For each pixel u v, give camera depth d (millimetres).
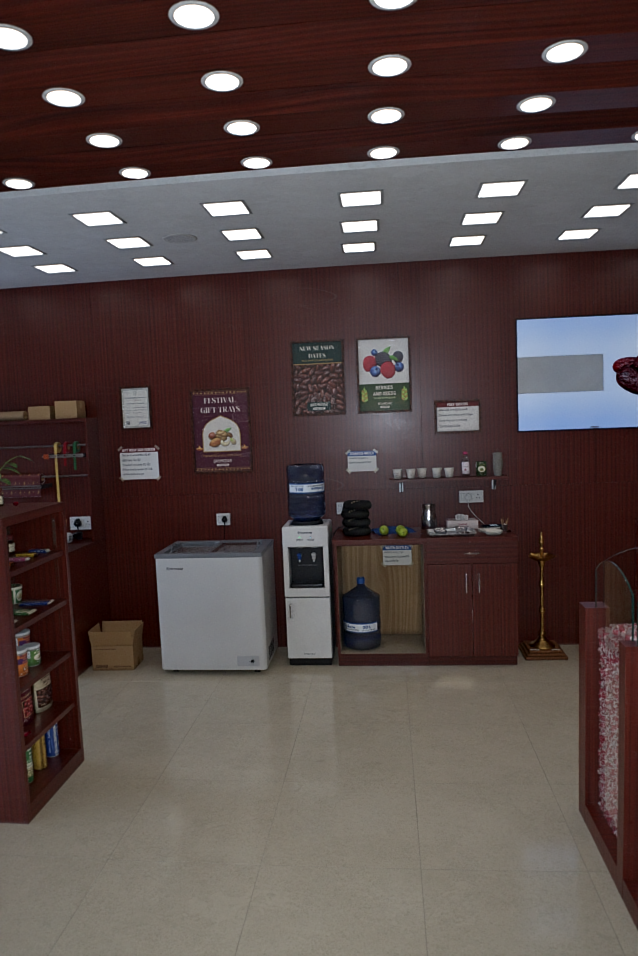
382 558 5036
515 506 4917
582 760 2821
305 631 4738
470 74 2338
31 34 1844
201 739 3709
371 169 3000
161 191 3171
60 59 2122
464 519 4884
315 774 3294
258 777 3287
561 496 4878
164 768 3406
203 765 3423
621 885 2348
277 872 2578
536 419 4849
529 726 3701
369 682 4422
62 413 5008
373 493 5012
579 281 4737
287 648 5150
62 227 3665
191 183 3083
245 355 5018
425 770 3288
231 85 2183
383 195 3355
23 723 3170
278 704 4134
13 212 3370
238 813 2986
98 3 1736
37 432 5212
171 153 2813
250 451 5061
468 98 2346
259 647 4596
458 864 2580
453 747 3505
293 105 2407
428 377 4900
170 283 5028
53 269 4605
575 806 2925
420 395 4917
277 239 4111
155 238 3971
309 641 4741
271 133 2577
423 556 4586
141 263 4553
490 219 3839
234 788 3194
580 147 2888
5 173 2891
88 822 2953
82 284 5095
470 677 4432
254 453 5075
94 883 2547
